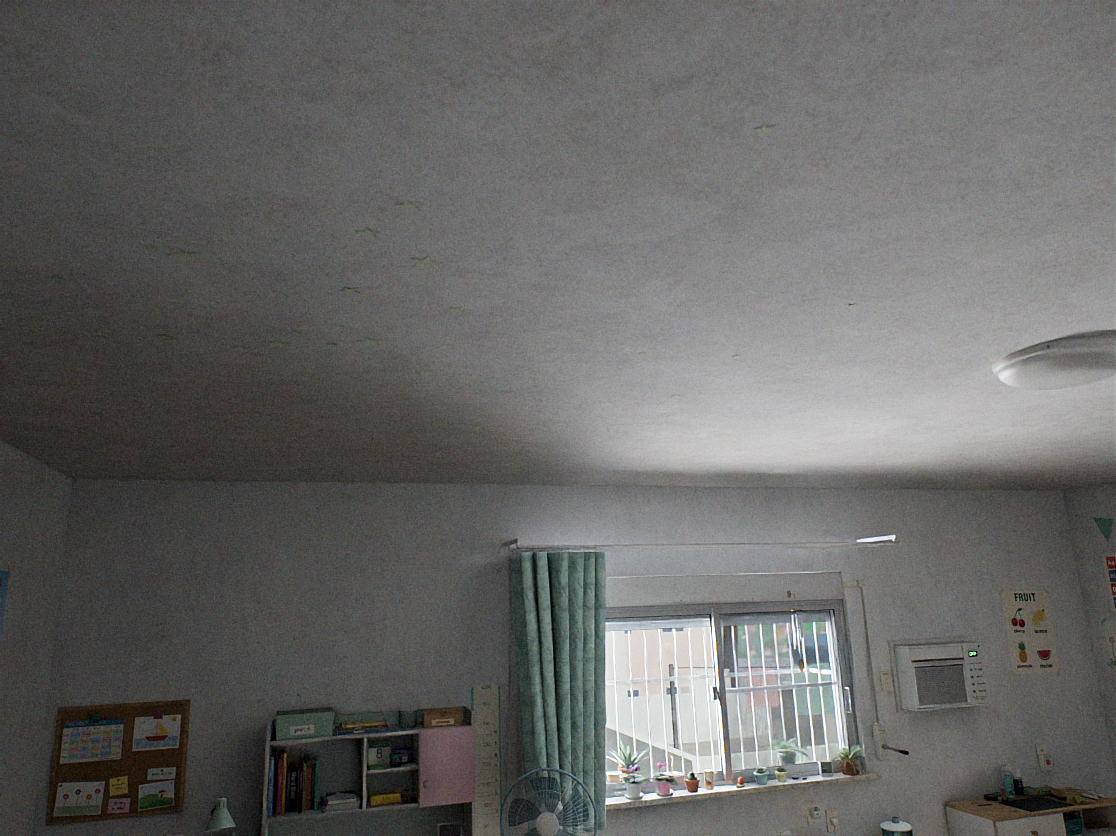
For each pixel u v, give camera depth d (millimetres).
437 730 3788
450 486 4367
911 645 4868
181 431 2941
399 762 3857
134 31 934
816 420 3123
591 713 3886
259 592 3960
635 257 1592
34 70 994
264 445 3233
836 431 3345
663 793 4239
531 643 3882
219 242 1467
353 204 1347
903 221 1477
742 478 4559
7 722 3137
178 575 3873
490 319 1907
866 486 5076
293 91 1051
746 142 1204
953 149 1243
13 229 1393
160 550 3876
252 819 3719
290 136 1149
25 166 1202
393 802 3715
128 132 1127
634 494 4674
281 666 3909
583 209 1391
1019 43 1007
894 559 5091
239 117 1102
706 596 4672
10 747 3177
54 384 2307
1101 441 3786
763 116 1141
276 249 1503
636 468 4096
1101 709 5283
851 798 4616
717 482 4681
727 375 2453
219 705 3791
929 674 4816
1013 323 2064
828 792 4583
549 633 3920
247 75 1017
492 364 2260
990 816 4438
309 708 3901
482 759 4074
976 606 5188
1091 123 1186
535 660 3867
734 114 1134
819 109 1129
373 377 2346
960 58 1031
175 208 1340
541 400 2675
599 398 2675
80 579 3748
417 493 4305
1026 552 5413
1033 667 5202
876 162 1272
